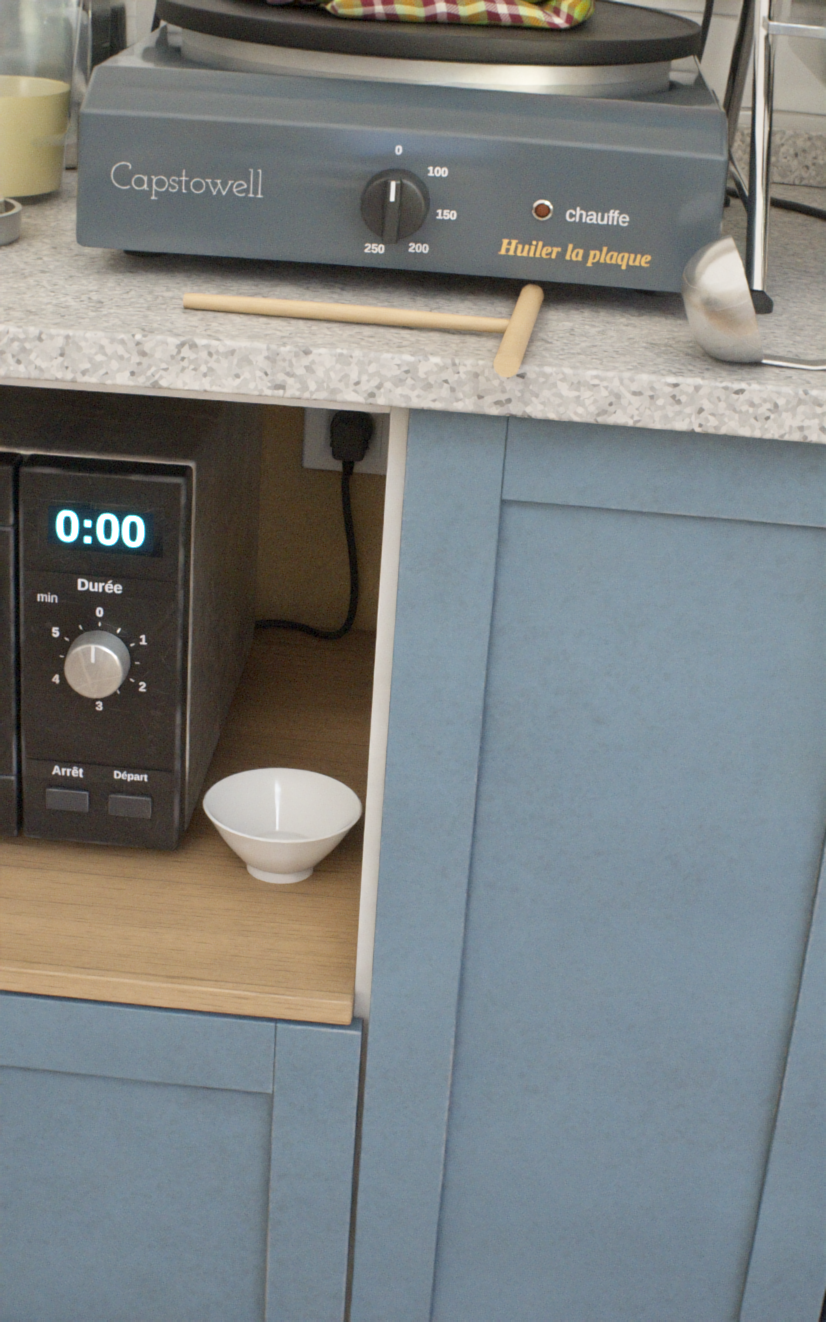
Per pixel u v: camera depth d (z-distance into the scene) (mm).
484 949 1296
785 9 1656
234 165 1198
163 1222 1397
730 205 1577
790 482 1159
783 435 1112
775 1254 1367
